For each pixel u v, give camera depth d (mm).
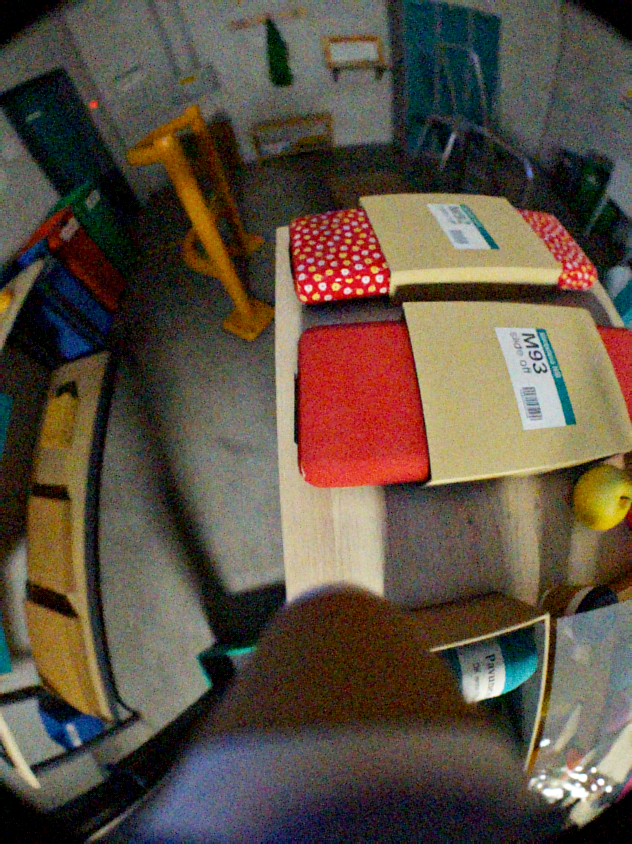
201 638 1047
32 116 721
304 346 353
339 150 2372
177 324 1679
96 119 1340
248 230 1937
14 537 1027
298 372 351
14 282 801
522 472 275
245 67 1425
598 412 261
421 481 312
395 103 1817
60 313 1251
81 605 950
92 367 1421
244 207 2086
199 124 968
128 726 740
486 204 410
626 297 369
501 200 414
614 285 463
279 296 466
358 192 981
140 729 825
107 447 1447
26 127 737
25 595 958
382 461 292
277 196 2086
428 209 411
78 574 1008
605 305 390
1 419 687
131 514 1292
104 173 1891
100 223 1485
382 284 394
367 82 1663
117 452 1426
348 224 424
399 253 375
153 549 1218
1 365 1083
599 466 262
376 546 320
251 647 825
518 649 157
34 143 916
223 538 1208
